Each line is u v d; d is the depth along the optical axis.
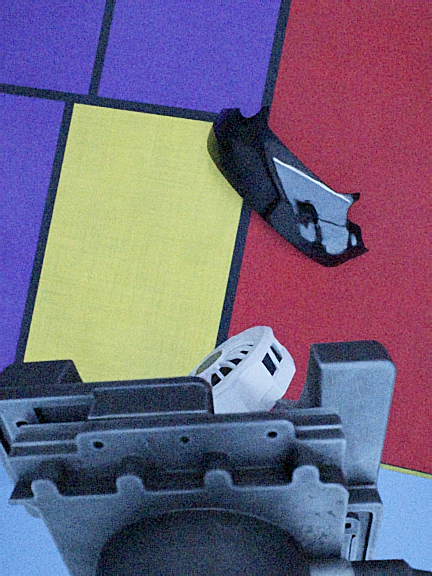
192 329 0.396
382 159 0.382
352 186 0.384
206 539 0.096
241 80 0.399
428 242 0.375
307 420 0.103
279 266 0.389
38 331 0.413
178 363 0.396
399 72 0.383
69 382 0.119
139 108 0.410
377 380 0.113
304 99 0.392
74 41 0.420
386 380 0.113
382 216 0.380
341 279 0.382
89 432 0.096
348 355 0.113
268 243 0.391
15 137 0.423
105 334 0.405
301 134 0.391
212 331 0.394
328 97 0.389
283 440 0.098
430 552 0.367
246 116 0.397
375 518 0.134
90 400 0.107
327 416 0.103
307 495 0.100
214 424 0.096
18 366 0.120
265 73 0.397
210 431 0.096
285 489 0.098
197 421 0.097
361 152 0.384
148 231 0.404
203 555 0.093
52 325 0.412
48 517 0.104
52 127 0.419
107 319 0.406
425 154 0.378
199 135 0.402
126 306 0.404
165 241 0.402
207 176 0.400
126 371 0.402
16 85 0.425
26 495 0.101
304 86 0.392
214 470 0.095
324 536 0.108
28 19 0.426
